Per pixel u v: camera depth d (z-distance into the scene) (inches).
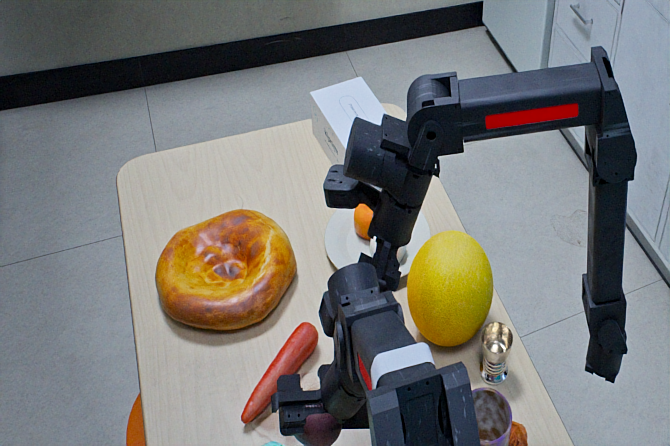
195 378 43.13
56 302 82.82
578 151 112.49
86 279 85.39
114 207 93.29
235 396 42.67
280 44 117.19
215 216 49.99
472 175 106.64
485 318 45.78
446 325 43.88
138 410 54.76
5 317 80.79
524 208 103.38
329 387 34.91
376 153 35.41
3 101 101.93
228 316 44.53
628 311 93.06
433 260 44.05
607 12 95.56
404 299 49.10
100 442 72.70
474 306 44.17
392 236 38.22
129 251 48.79
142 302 46.23
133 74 108.34
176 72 111.24
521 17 117.21
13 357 77.73
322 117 56.32
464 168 107.45
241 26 113.15
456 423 23.08
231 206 52.72
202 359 44.04
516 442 41.68
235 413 41.96
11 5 97.29
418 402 23.35
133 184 52.90
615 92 34.82
